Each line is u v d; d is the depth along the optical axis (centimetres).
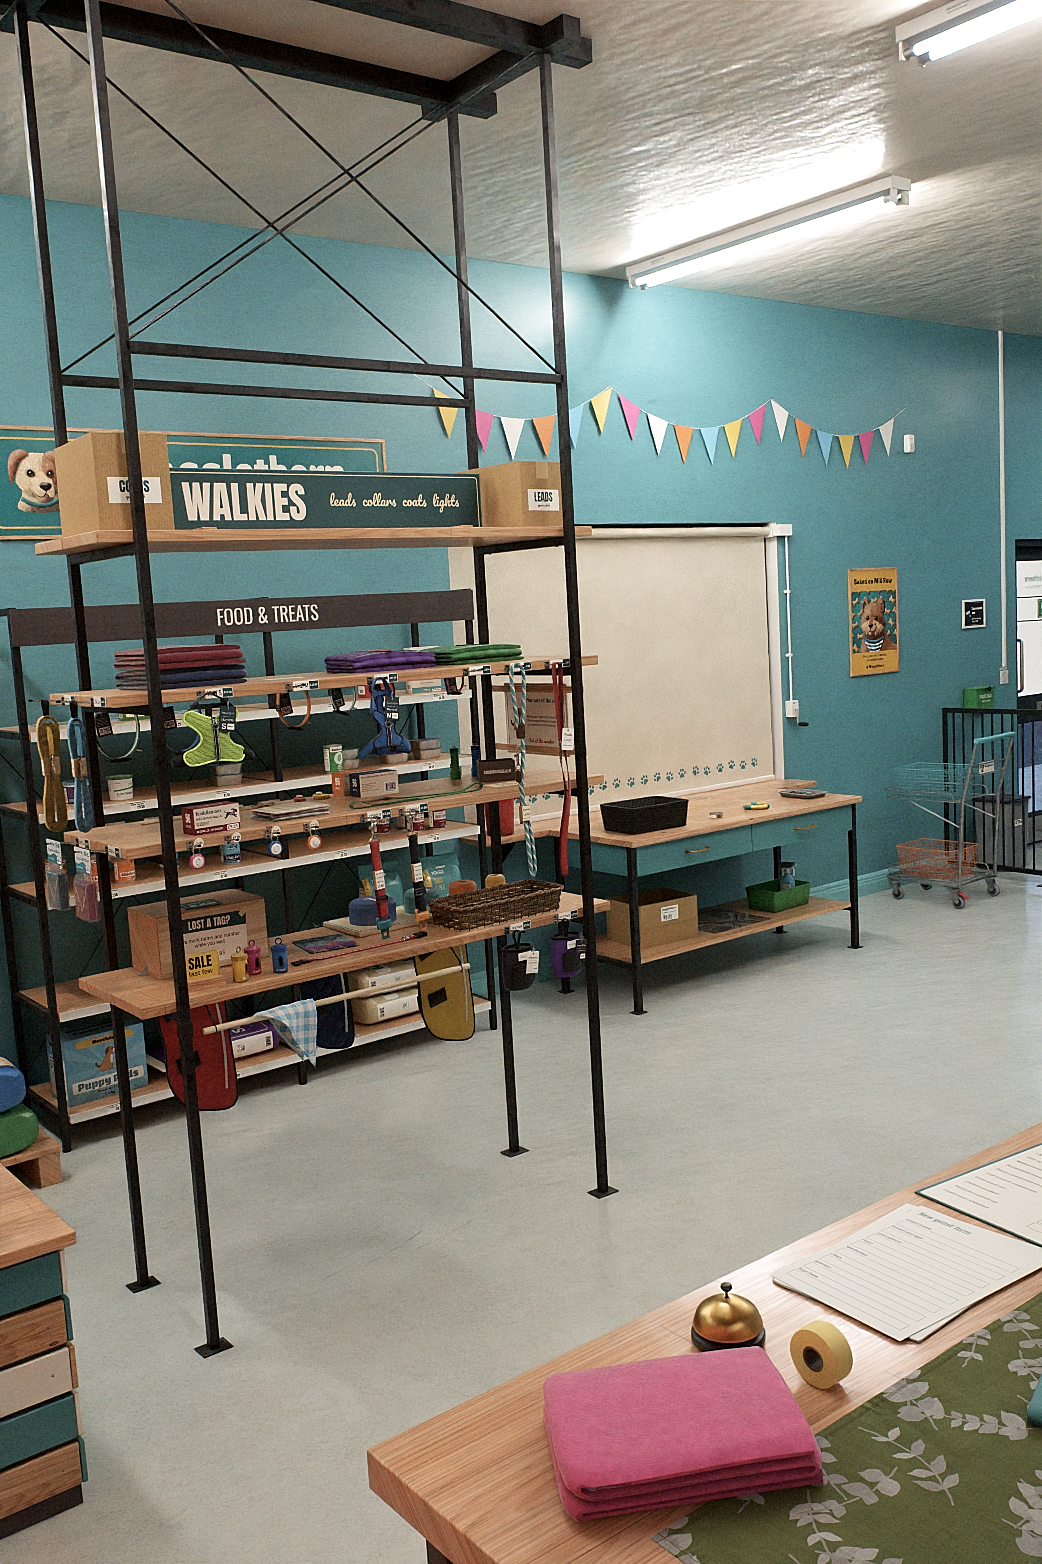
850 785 802.4
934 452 830.4
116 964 366.1
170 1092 501.3
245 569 556.2
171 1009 331.3
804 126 466.2
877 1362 151.9
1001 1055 523.8
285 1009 345.0
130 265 518.8
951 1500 127.9
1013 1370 148.6
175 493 344.3
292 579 569.6
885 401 798.7
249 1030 531.0
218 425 544.9
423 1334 343.9
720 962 681.6
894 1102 481.9
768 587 758.1
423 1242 394.5
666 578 708.6
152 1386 327.1
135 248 519.5
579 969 401.7
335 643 584.2
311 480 367.6
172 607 487.9
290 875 525.9
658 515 694.2
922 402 820.0
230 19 359.5
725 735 742.4
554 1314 350.0
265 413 557.1
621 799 698.3
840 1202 405.1
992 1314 160.6
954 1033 552.8
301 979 352.8
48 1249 273.2
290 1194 433.0
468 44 383.7
